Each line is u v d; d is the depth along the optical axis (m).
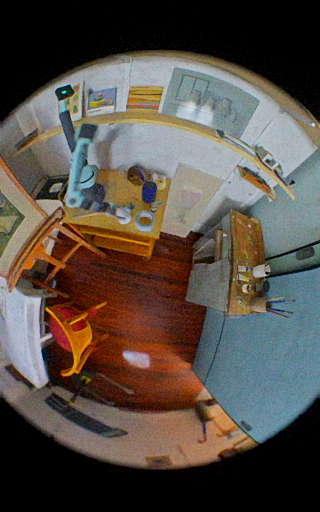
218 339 0.921
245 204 0.867
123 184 0.723
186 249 1.481
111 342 1.118
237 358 0.601
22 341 0.330
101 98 0.174
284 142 0.193
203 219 1.293
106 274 1.281
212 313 1.179
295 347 0.229
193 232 1.549
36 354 0.392
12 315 0.355
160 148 0.583
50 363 0.828
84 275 1.237
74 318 0.565
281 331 0.373
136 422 0.584
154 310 1.275
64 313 0.685
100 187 0.618
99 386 0.903
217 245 0.936
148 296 1.300
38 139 0.200
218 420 0.523
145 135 0.490
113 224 0.651
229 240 0.726
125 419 0.605
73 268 1.229
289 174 0.395
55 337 0.620
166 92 0.185
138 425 0.526
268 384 0.234
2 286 0.360
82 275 1.232
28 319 0.417
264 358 0.389
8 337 0.277
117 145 0.565
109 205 0.418
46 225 0.486
